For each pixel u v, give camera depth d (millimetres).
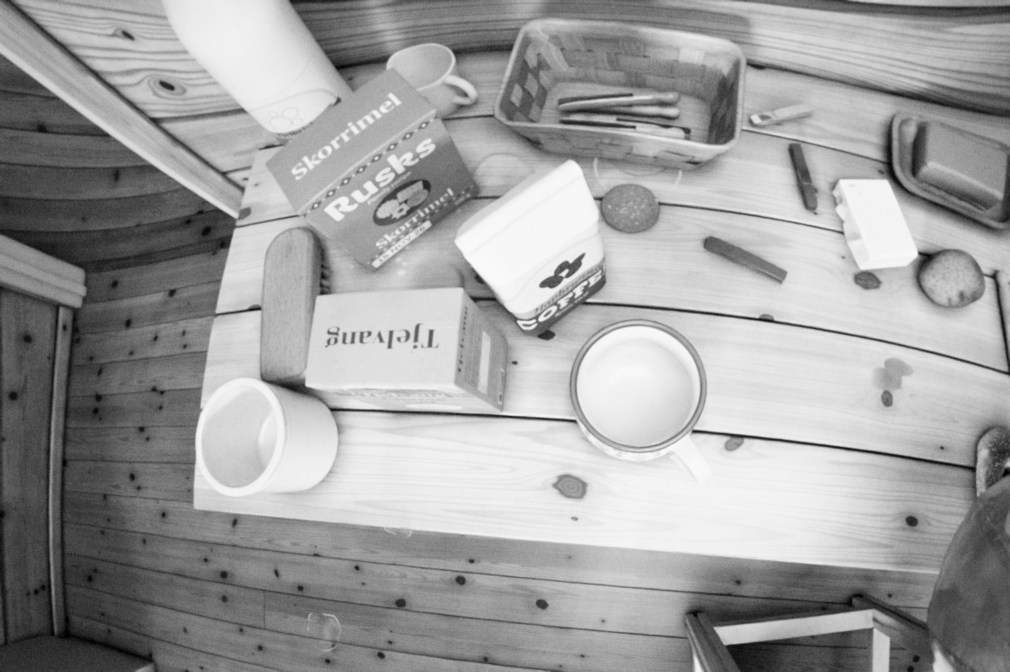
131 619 1314
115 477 1284
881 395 474
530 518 500
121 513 1291
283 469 422
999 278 442
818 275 468
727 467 487
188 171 636
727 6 376
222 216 1209
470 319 364
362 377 345
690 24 405
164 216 1217
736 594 1215
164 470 1271
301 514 511
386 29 422
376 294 341
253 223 494
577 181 320
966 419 470
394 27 420
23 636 1201
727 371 481
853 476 481
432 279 488
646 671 1238
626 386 479
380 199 393
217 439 433
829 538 487
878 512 482
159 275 1231
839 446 483
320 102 389
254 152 632
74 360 1268
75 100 501
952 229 453
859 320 470
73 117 1208
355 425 502
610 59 422
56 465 1270
